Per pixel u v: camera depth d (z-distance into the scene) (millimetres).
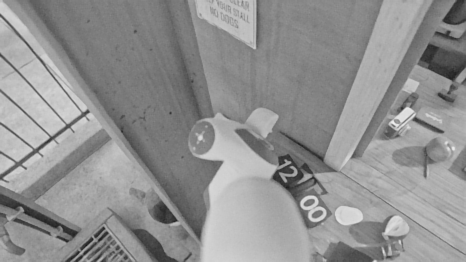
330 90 737
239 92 1089
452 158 947
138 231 1812
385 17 501
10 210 1226
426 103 1080
